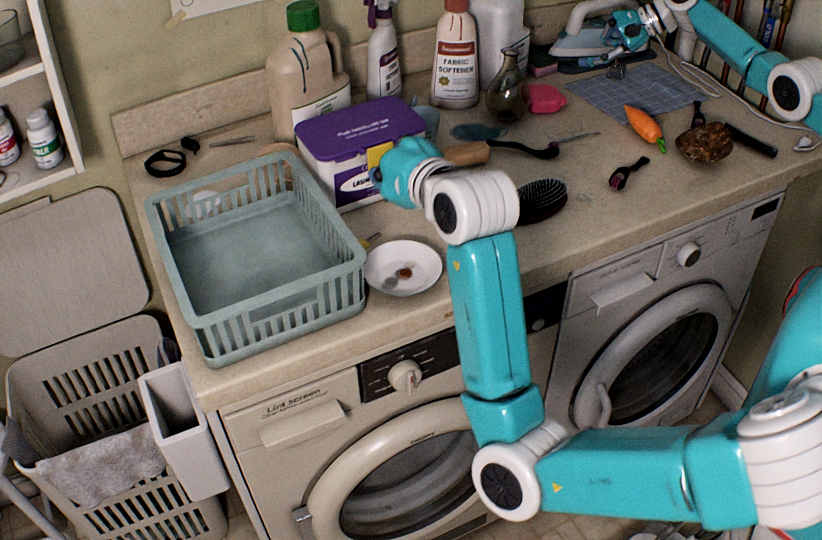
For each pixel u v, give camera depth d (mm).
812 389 535
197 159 1285
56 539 1503
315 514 1229
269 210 1167
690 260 1299
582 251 1107
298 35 1162
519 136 1325
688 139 1282
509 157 1275
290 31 1169
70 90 1161
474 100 1387
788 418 497
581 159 1274
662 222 1167
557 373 1379
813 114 934
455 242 696
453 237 696
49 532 1481
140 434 1274
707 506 553
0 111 1052
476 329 713
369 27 1256
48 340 1420
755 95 1513
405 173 764
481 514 1673
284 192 1166
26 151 1130
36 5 875
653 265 1286
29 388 1451
